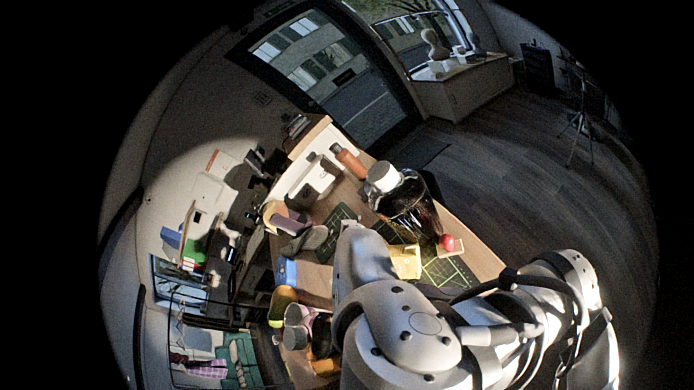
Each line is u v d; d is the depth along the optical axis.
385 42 0.717
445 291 0.130
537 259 0.098
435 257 0.329
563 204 0.751
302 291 0.521
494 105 1.216
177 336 1.321
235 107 0.701
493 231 1.052
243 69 0.447
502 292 0.087
